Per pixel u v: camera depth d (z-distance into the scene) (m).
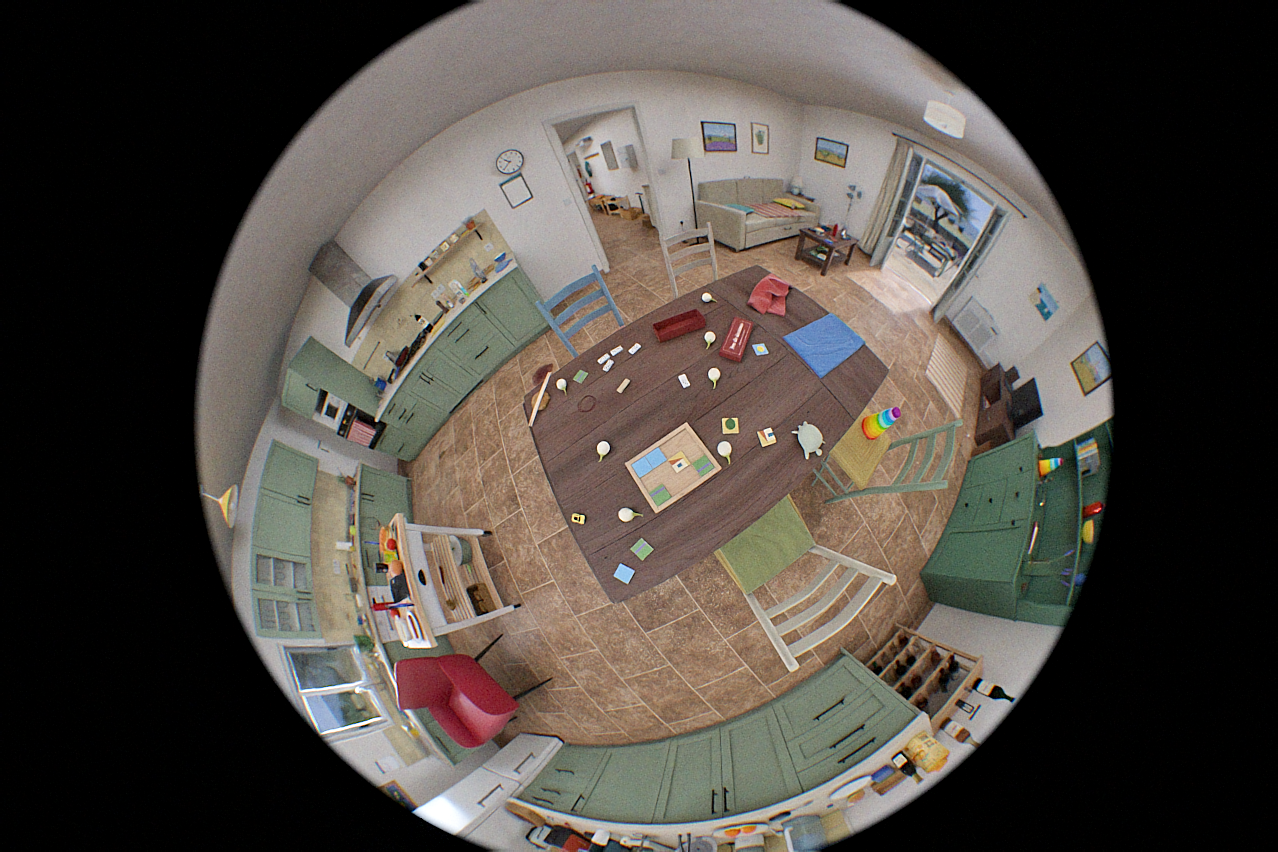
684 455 0.660
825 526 1.057
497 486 1.598
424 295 1.267
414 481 1.894
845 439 0.835
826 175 1.478
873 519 0.963
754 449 0.634
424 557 0.712
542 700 0.745
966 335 0.930
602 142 2.032
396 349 1.359
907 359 1.282
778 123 0.933
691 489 0.618
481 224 1.085
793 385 0.683
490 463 1.701
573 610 1.128
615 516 0.636
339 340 0.662
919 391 1.146
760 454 0.625
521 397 1.904
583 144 2.146
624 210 3.293
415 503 1.753
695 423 0.701
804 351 0.717
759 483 0.594
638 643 0.981
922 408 1.090
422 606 0.478
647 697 0.762
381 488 1.329
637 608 1.091
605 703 0.748
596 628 1.057
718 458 0.647
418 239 0.825
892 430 1.132
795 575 0.988
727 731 0.432
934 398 1.067
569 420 0.794
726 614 0.984
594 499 0.667
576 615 1.110
